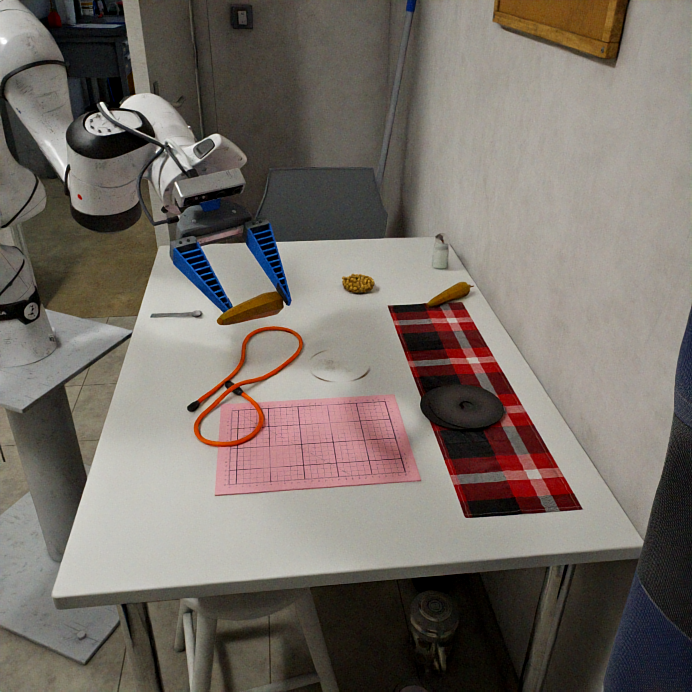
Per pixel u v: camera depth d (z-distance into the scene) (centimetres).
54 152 100.9
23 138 444.6
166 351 129.7
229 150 91.0
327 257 169.5
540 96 116.6
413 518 92.8
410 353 130.1
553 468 102.0
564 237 109.8
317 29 244.6
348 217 219.6
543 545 89.0
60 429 157.2
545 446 106.4
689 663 64.8
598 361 100.4
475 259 157.5
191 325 138.6
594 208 99.4
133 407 114.0
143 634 94.4
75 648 154.5
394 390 119.3
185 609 144.2
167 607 165.7
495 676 151.2
